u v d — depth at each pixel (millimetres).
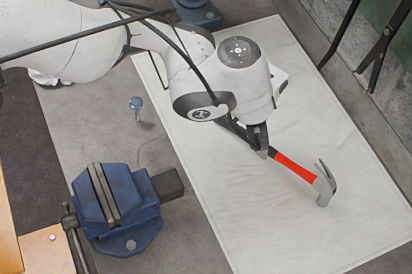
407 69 933
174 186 974
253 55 785
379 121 1117
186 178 1095
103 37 688
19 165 2019
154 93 1205
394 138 1086
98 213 866
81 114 1160
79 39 662
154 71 1239
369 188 1115
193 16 1304
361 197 1102
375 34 1038
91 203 875
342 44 1161
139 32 811
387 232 1063
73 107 1169
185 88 819
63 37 594
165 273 984
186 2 1312
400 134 1074
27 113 2149
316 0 1200
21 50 637
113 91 1201
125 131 1145
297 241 1037
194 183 1089
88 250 1860
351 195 1102
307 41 1294
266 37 1327
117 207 877
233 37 806
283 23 1358
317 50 1263
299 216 1066
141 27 805
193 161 1117
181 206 1060
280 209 1072
